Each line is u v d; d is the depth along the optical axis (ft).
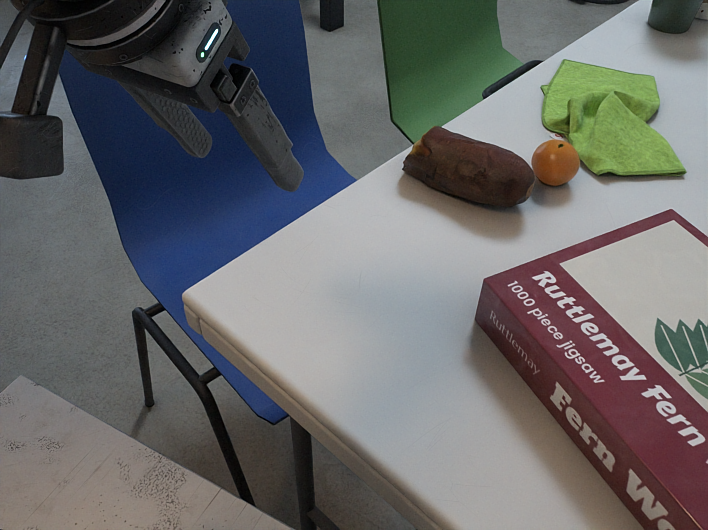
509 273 1.856
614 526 1.533
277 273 2.093
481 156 2.247
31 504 1.729
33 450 1.839
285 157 1.238
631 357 1.654
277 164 1.222
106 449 1.844
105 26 0.835
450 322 1.962
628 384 1.596
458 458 1.649
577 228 2.268
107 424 1.900
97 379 4.701
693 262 1.899
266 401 2.813
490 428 1.710
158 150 3.307
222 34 0.961
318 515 2.828
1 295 5.251
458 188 2.287
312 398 1.768
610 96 2.614
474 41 4.698
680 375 1.617
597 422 1.558
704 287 1.829
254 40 3.396
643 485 1.474
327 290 2.045
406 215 2.302
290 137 3.799
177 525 1.696
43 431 1.881
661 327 1.725
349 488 4.151
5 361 4.799
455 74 4.627
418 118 4.338
